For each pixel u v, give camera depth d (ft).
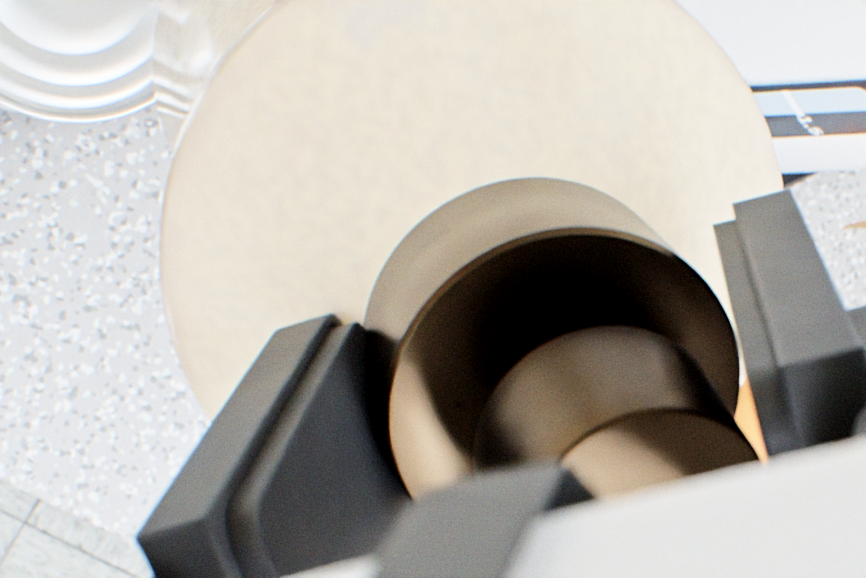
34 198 1.269
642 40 0.383
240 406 0.294
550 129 0.362
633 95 0.379
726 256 0.307
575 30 0.370
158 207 1.344
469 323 0.317
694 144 0.396
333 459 0.303
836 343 0.234
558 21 0.368
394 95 0.354
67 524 4.163
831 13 1.164
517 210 0.327
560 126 0.364
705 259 0.406
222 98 0.359
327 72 0.354
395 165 0.354
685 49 0.394
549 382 0.288
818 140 1.353
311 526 0.279
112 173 1.304
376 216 0.356
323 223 0.359
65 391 1.354
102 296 1.343
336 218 0.358
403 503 0.351
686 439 0.278
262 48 0.356
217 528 0.246
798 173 1.729
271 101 0.357
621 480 0.278
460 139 0.355
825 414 0.236
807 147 1.387
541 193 0.339
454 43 0.357
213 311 0.383
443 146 0.354
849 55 1.182
